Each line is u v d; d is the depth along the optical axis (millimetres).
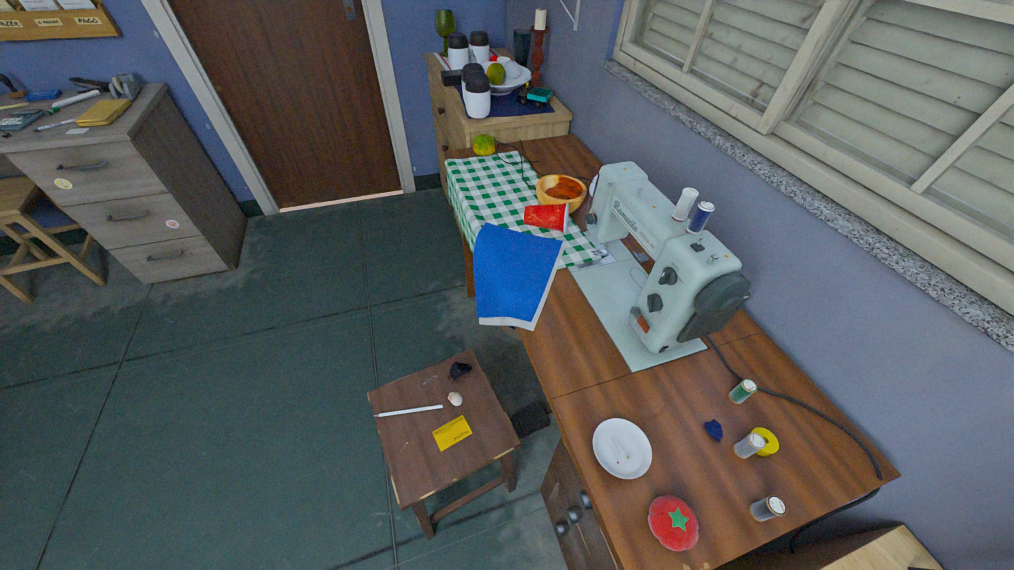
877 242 580
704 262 561
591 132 1320
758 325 833
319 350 1574
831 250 654
